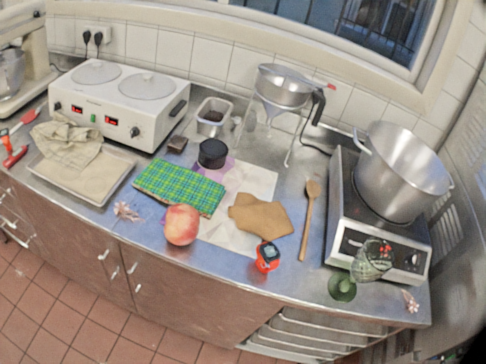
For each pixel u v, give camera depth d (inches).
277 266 22.83
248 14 36.33
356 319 22.10
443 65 26.88
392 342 36.49
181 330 42.16
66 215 26.12
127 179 29.60
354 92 35.15
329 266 25.37
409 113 33.54
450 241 25.12
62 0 38.75
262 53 36.38
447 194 28.80
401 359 23.36
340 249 24.24
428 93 30.25
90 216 25.21
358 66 32.44
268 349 42.62
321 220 29.78
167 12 35.95
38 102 37.52
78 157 30.26
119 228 24.96
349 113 37.29
